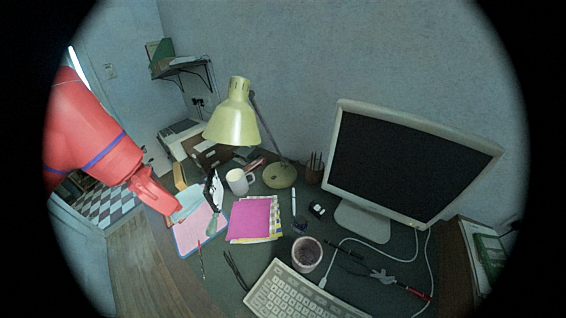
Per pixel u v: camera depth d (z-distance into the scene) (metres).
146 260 0.789
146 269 0.732
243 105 0.287
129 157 0.165
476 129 0.218
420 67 0.250
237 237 0.381
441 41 0.189
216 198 0.450
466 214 0.311
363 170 0.330
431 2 0.155
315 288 0.269
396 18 0.221
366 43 0.297
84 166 0.107
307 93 0.492
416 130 0.210
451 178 0.199
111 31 0.530
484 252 0.149
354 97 0.402
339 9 0.279
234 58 0.595
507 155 0.172
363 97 0.385
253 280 0.299
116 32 0.564
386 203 0.334
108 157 0.132
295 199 0.518
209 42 0.625
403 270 0.276
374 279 0.276
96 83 0.589
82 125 0.094
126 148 0.161
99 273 0.508
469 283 0.137
